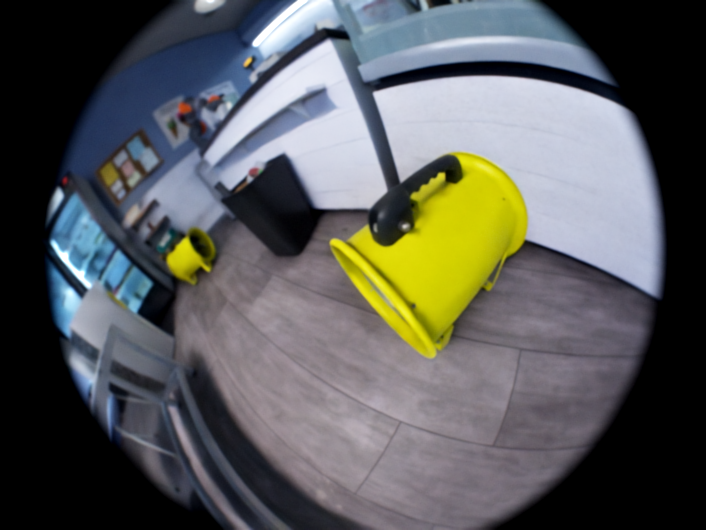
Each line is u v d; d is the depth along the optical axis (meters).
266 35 1.611
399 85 0.441
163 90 0.996
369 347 0.573
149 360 0.596
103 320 0.361
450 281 0.286
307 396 0.509
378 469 0.281
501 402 0.296
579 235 0.312
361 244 0.339
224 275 1.261
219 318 0.941
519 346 0.372
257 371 0.626
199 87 1.447
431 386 0.419
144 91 0.746
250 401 0.531
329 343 0.630
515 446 0.181
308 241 1.106
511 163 0.385
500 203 0.330
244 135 0.749
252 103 0.690
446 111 0.410
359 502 0.200
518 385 0.301
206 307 1.078
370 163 0.753
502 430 0.237
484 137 0.393
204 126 1.376
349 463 0.313
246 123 0.820
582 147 0.179
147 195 1.348
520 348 0.367
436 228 0.309
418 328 0.247
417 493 0.190
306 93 0.485
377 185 0.833
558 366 0.259
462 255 0.295
